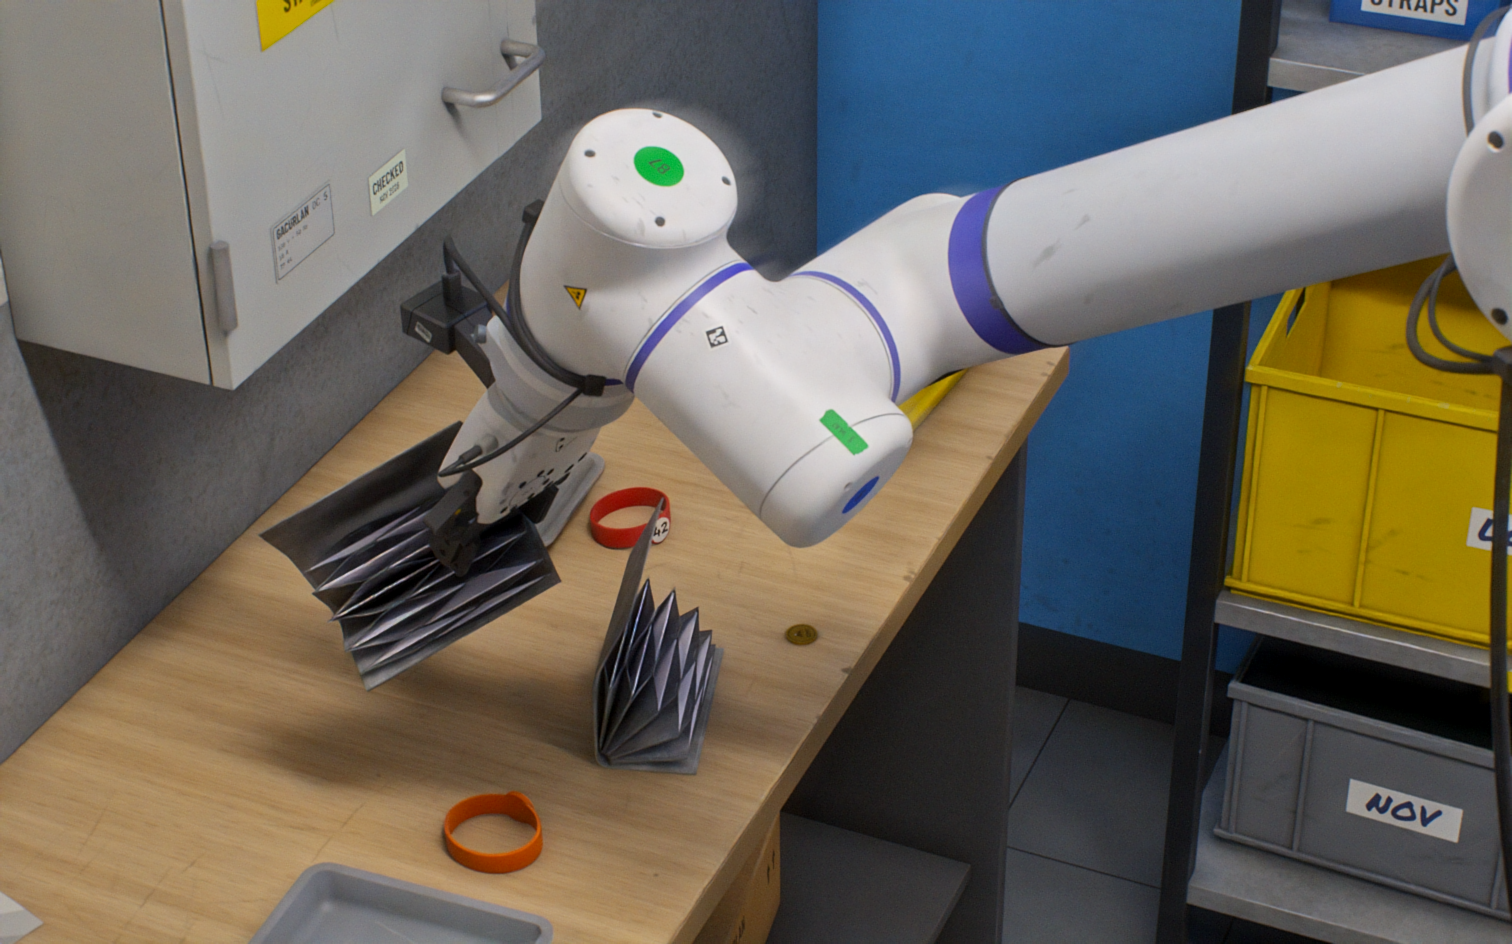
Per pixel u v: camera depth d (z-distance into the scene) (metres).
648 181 1.537
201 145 1.726
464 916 1.800
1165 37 2.997
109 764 1.968
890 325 1.590
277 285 1.845
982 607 2.600
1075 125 3.095
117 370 2.004
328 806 1.927
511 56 2.090
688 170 1.553
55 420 1.946
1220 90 3.001
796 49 3.121
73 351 1.865
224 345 1.804
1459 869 2.936
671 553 2.183
